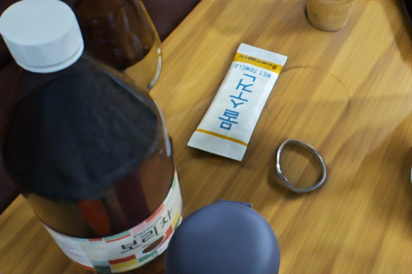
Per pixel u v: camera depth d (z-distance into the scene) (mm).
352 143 615
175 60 643
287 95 640
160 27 1021
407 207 578
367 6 755
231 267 297
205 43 666
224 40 674
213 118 591
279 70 651
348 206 567
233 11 706
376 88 669
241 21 698
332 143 611
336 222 554
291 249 530
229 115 595
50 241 496
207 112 597
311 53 686
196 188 551
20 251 486
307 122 622
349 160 601
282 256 524
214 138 580
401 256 544
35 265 482
